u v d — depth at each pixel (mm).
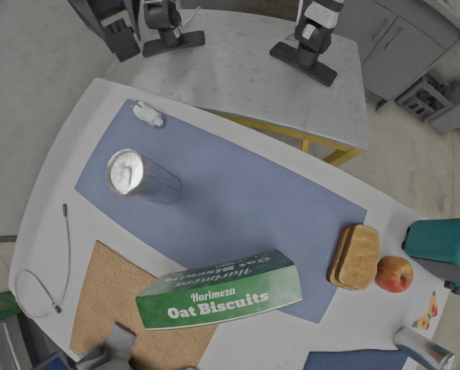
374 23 652
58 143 361
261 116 408
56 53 514
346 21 733
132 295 284
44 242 305
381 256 301
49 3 353
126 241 312
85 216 322
